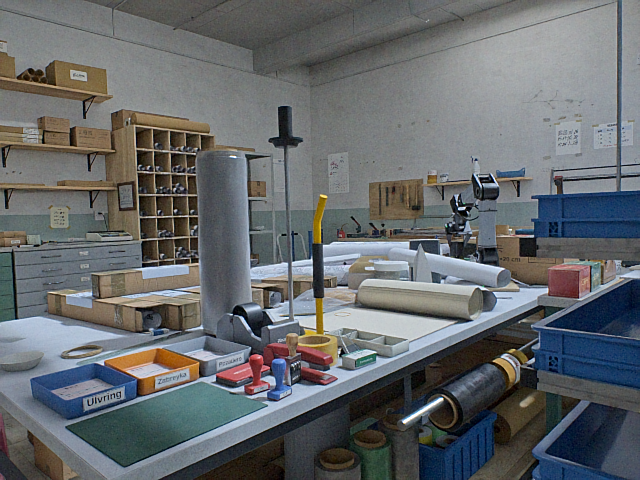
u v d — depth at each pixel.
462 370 2.541
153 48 4.884
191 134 4.601
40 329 1.425
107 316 1.432
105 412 0.793
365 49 5.890
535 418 2.097
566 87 4.389
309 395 0.844
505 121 4.783
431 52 5.273
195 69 5.248
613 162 4.171
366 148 5.968
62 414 0.775
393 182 5.708
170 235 4.421
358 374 0.947
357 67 5.989
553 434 0.742
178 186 4.487
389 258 1.962
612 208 0.605
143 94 4.814
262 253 5.992
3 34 3.923
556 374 0.645
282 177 6.219
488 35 4.834
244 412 0.770
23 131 3.821
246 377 0.906
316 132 6.523
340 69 6.175
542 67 4.518
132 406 0.808
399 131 5.628
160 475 0.634
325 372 0.963
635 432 0.876
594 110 4.246
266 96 6.000
